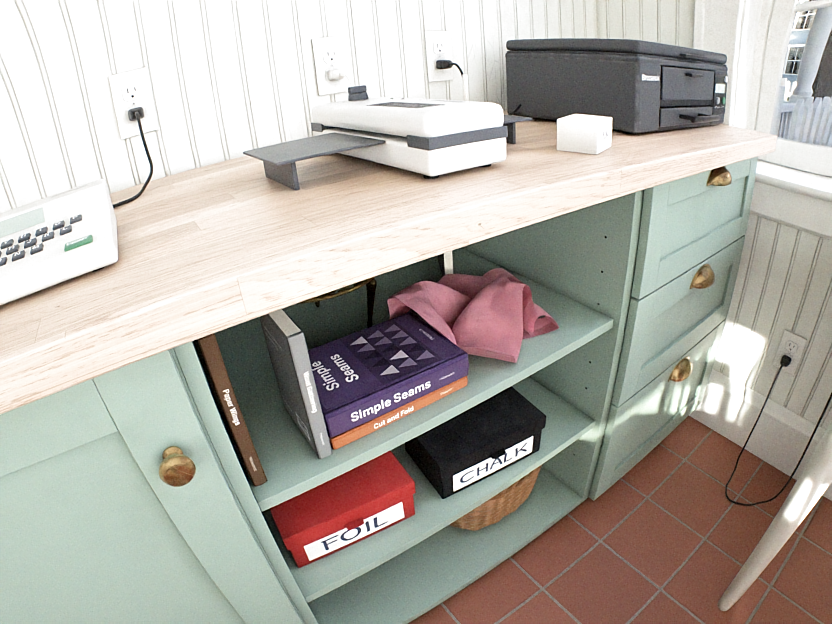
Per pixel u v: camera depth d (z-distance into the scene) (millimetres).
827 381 939
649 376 921
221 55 739
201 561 463
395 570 918
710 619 797
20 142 604
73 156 665
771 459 1121
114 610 428
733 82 915
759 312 1077
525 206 468
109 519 390
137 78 671
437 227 418
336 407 576
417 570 914
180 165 780
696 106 833
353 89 689
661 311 837
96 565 397
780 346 1036
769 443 1119
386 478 731
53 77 596
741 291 1108
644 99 712
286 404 641
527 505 1034
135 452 377
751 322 1105
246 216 467
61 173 663
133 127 702
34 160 628
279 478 551
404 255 410
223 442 449
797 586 816
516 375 695
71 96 624
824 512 955
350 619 821
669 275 803
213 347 444
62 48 586
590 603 898
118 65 648
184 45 696
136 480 395
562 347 741
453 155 512
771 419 1099
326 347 694
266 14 748
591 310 832
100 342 292
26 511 337
